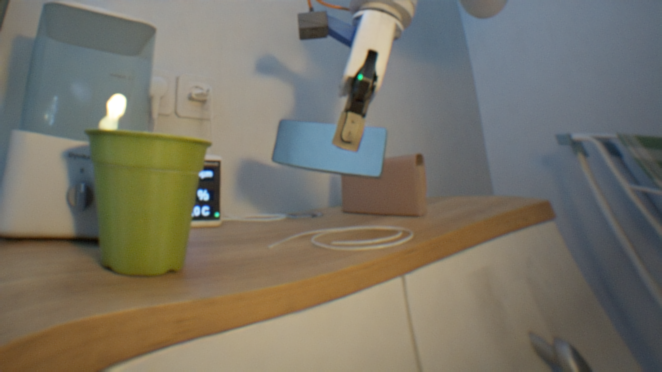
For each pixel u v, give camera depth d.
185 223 0.248
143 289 0.190
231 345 0.178
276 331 0.194
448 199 0.543
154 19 0.673
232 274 0.233
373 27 0.417
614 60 0.842
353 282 0.234
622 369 0.361
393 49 1.008
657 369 0.763
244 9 0.790
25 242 0.265
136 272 0.212
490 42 1.196
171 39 0.675
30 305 0.161
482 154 1.075
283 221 0.519
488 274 0.316
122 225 0.223
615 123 0.821
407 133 0.904
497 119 1.093
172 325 0.167
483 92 1.176
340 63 0.873
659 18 0.801
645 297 0.770
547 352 0.300
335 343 0.209
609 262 0.804
